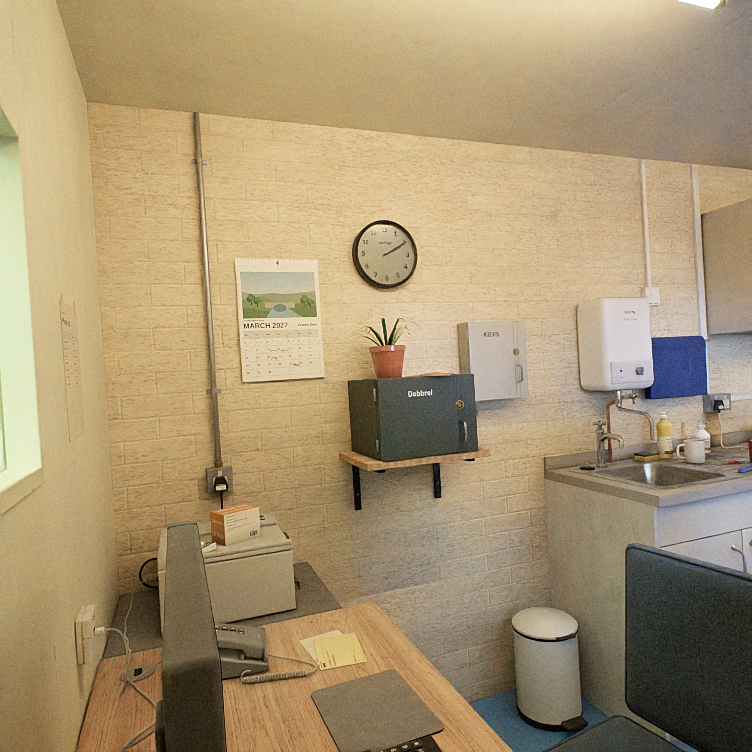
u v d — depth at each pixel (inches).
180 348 75.04
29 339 34.52
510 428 93.19
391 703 42.32
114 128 72.47
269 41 61.00
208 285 75.30
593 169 99.84
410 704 42.05
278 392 79.62
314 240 81.70
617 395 95.75
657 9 59.49
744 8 60.23
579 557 88.07
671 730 51.91
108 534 65.41
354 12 56.98
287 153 80.42
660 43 65.99
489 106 79.33
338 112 78.40
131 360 72.91
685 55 68.96
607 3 57.99
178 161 75.19
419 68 68.27
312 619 58.22
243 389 77.91
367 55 64.81
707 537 77.46
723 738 47.42
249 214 78.44
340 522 82.66
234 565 60.27
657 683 53.01
